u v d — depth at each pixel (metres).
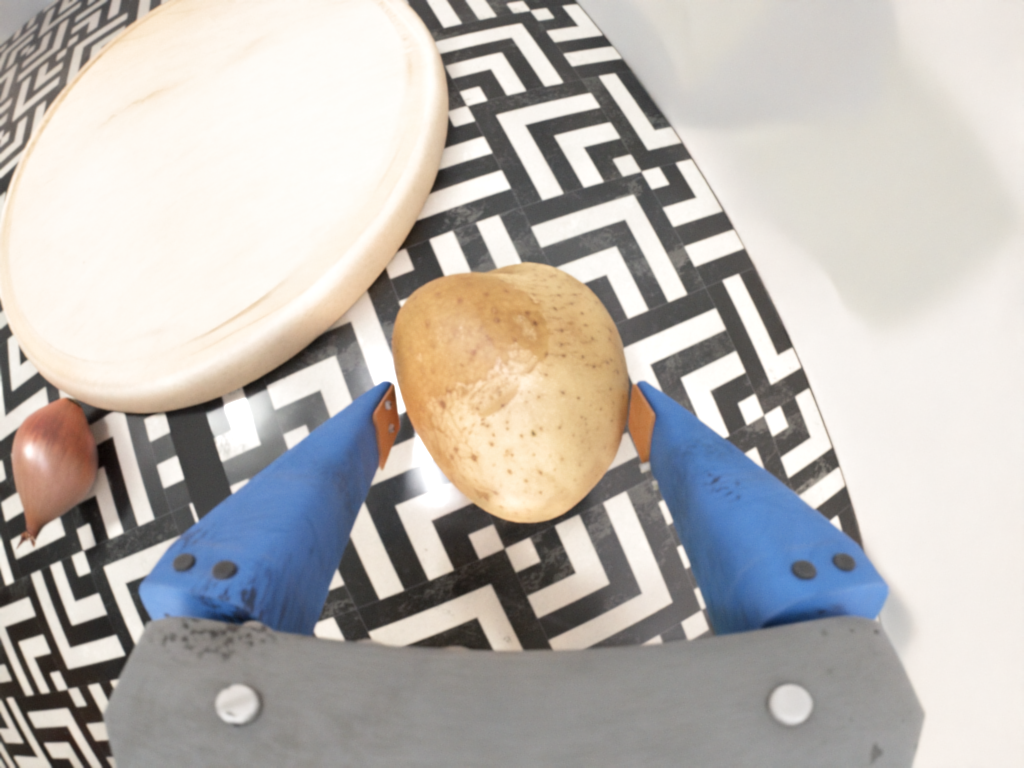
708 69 0.177
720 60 0.167
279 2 0.188
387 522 0.179
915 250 0.124
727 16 0.149
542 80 0.220
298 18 0.186
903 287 0.135
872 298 0.151
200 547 0.073
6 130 0.185
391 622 0.172
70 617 0.150
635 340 0.201
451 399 0.133
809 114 0.141
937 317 0.124
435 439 0.140
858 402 0.177
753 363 0.205
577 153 0.214
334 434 0.118
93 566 0.158
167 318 0.157
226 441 0.176
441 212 0.201
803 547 0.074
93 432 0.169
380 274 0.194
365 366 0.187
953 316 0.117
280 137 0.174
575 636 0.178
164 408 0.165
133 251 0.159
